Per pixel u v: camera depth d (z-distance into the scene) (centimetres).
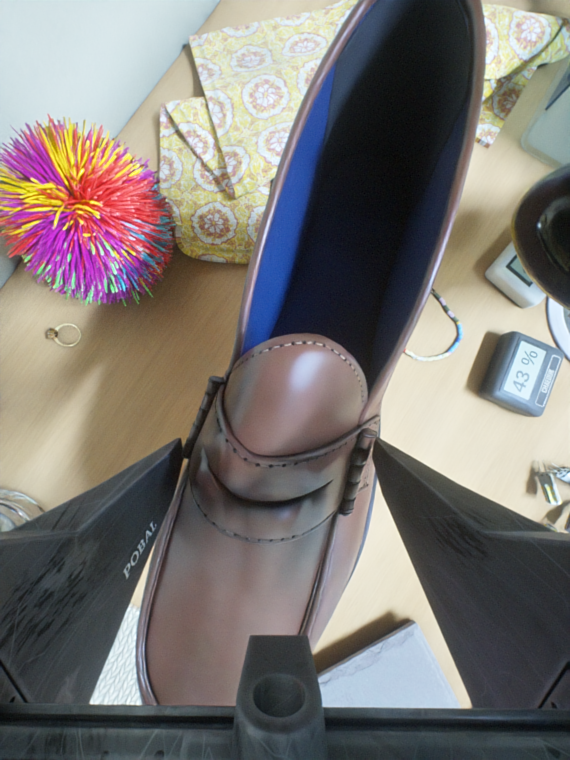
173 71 26.8
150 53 25.0
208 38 26.2
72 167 16.5
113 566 8.2
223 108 24.7
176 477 11.7
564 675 5.0
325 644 23.9
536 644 5.6
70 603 6.7
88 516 7.4
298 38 26.2
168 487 11.0
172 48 26.4
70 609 6.8
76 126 18.1
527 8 28.1
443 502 7.9
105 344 25.0
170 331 25.2
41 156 17.5
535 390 24.0
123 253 18.6
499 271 24.7
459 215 26.6
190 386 25.0
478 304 26.1
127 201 17.9
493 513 7.3
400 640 22.6
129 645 23.1
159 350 25.1
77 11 19.3
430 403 25.4
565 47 26.0
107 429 24.6
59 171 17.5
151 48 24.8
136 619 23.3
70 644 6.8
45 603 6.1
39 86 19.9
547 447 25.4
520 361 24.0
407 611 24.2
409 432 25.2
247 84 24.6
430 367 25.6
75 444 24.4
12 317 25.0
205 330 25.3
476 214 26.6
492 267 25.2
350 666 22.4
